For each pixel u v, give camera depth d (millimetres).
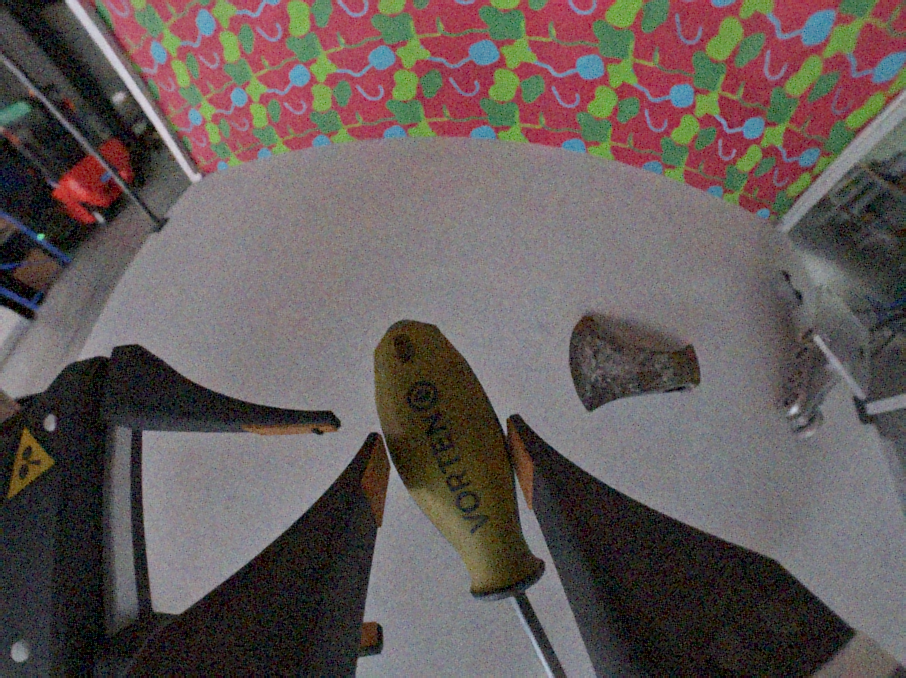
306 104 500
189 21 258
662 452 266
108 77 2706
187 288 422
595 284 372
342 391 322
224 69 376
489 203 452
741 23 180
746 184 424
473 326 351
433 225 433
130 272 488
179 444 287
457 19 323
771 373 288
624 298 361
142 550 55
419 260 401
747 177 409
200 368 342
